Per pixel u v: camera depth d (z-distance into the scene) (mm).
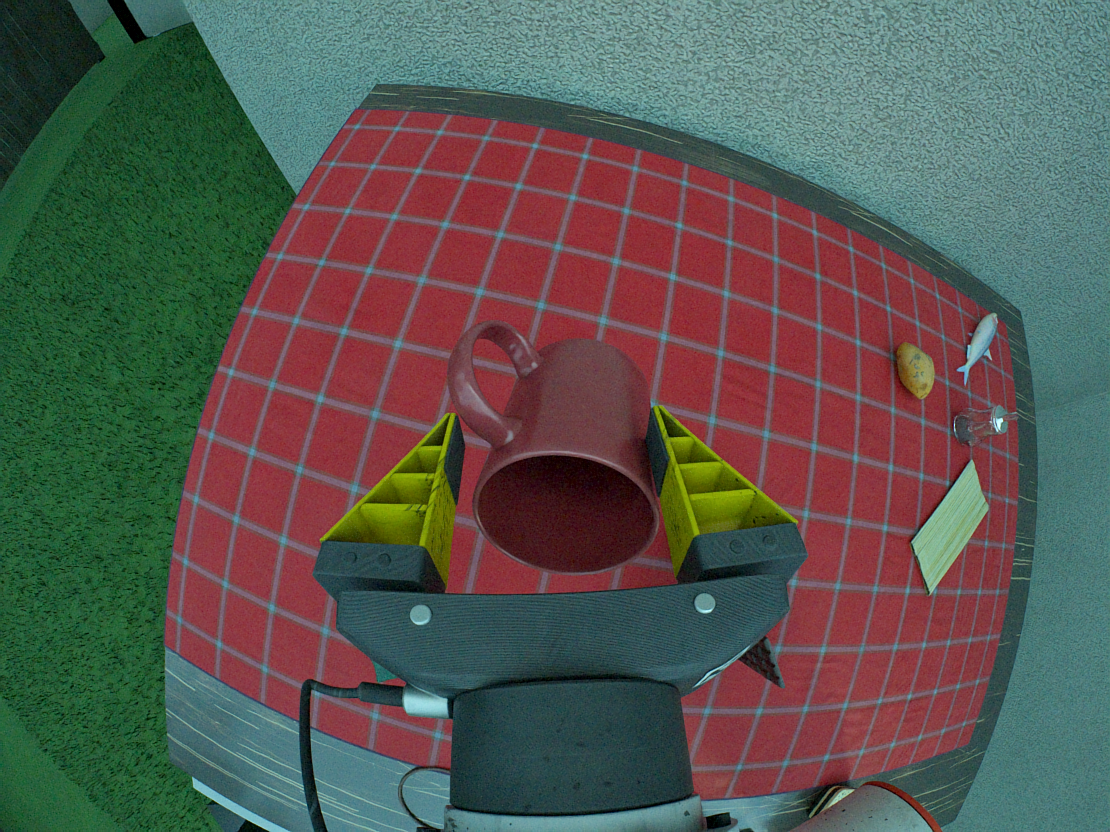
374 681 433
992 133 399
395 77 690
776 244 619
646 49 556
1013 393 624
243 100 730
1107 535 651
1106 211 329
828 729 453
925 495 548
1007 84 302
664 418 174
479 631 95
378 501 142
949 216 624
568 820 55
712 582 104
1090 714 421
